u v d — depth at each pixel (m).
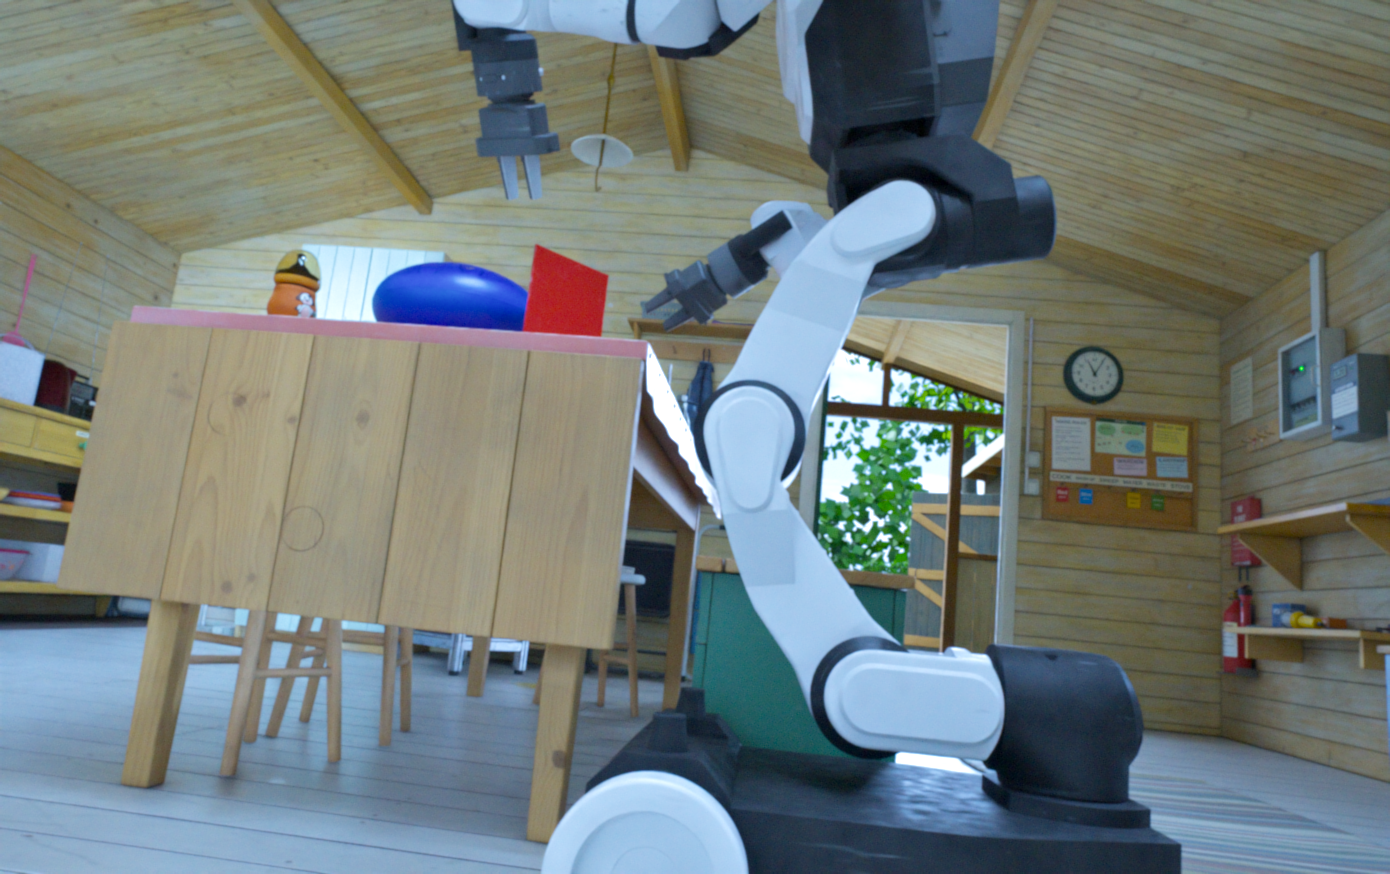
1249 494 4.282
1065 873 0.922
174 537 1.359
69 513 4.047
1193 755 3.428
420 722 2.386
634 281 5.054
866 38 1.199
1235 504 4.302
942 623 6.875
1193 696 4.401
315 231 5.291
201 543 1.353
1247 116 3.241
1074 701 1.067
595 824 0.875
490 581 1.303
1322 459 3.714
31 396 3.836
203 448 1.381
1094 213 4.226
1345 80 2.920
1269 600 4.029
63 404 4.043
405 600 1.309
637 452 1.776
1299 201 3.576
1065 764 1.053
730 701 1.489
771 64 4.080
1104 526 4.587
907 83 1.197
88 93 3.871
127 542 1.364
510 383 1.355
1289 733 3.789
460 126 4.607
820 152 1.321
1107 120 3.561
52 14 3.418
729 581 1.525
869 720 1.054
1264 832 1.977
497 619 1.292
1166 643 4.457
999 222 1.203
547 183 5.212
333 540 1.336
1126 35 3.095
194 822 1.275
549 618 1.286
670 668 3.008
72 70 3.722
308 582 1.327
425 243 5.212
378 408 1.367
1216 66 3.072
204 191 4.756
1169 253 4.303
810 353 1.190
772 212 1.527
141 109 4.037
